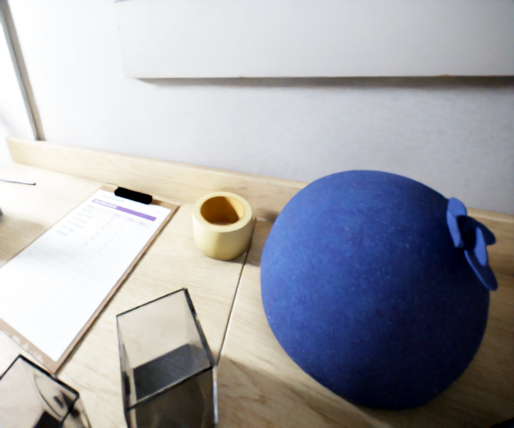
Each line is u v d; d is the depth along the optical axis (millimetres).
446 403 239
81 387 276
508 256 333
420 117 340
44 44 599
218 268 392
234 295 352
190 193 534
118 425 246
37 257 440
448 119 328
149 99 522
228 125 465
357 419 235
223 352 292
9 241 489
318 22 337
